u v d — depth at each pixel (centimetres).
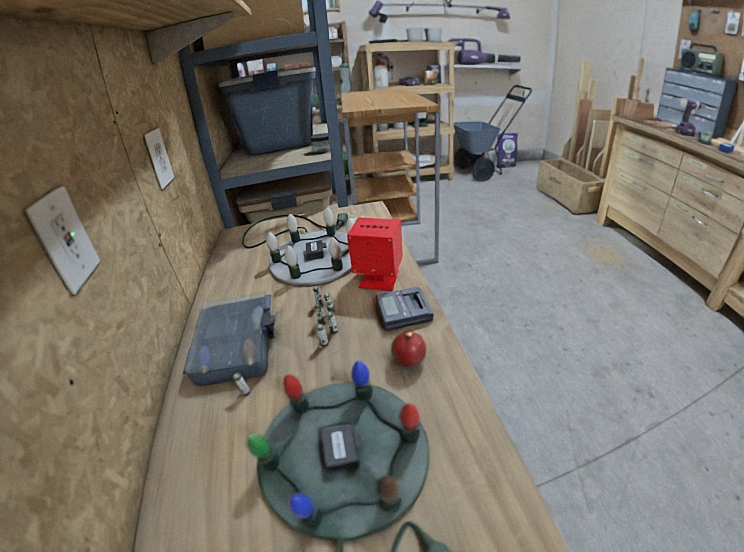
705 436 103.6
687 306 168.3
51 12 26.5
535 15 296.1
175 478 41.1
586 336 158.7
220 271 87.3
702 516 79.3
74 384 32.1
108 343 41.4
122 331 45.7
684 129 164.6
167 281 65.2
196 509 37.6
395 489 34.2
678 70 179.6
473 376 56.6
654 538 78.4
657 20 193.6
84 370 34.7
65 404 29.6
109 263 45.1
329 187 121.1
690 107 156.8
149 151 61.6
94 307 39.6
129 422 41.5
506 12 278.0
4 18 21.4
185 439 46.8
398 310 67.8
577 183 256.8
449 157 326.5
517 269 209.3
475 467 43.2
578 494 97.1
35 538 18.8
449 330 66.0
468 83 327.5
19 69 25.2
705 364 132.9
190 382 56.6
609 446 110.0
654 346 147.6
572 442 114.1
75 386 32.2
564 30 298.1
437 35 258.1
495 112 336.6
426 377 57.1
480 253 226.4
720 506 79.9
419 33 254.0
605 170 261.6
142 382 48.1
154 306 57.8
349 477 41.8
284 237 100.7
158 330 57.6
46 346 28.8
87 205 40.5
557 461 108.8
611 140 245.6
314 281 79.7
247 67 268.3
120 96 50.1
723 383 121.9
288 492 39.8
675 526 79.6
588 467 104.7
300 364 60.4
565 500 96.2
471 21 289.9
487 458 44.1
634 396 126.3
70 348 32.9
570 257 217.5
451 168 333.0
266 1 80.4
